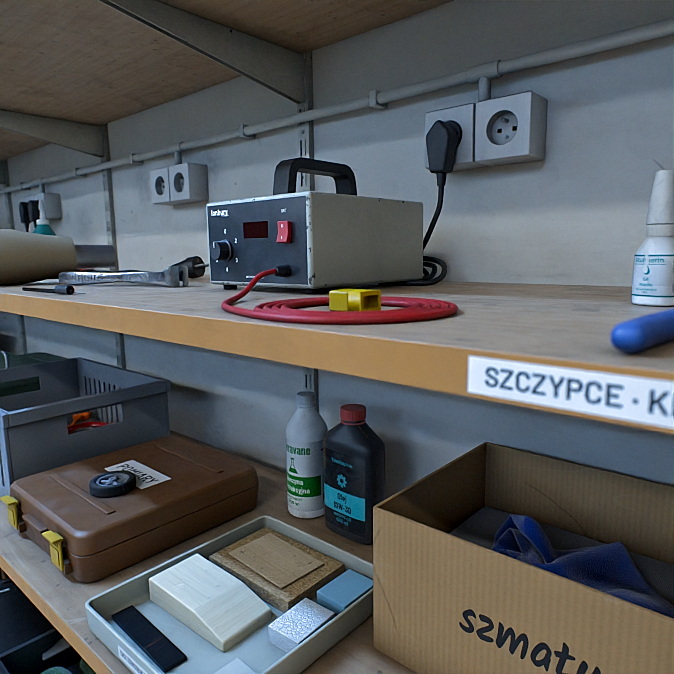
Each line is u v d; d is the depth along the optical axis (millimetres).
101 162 1362
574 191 638
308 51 860
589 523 651
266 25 760
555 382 208
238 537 759
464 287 617
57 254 796
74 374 1312
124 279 722
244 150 1016
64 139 1276
